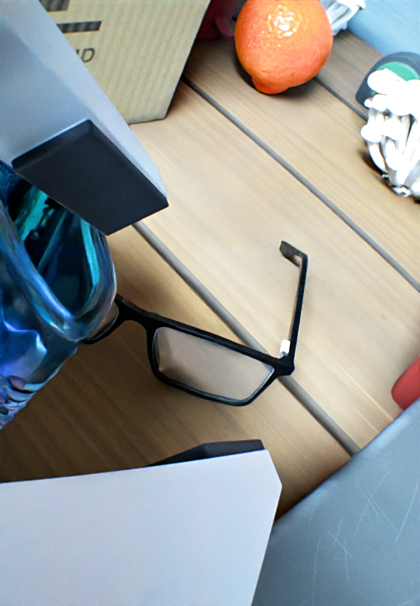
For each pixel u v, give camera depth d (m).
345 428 0.347
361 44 0.743
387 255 0.467
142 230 0.400
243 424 0.328
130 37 0.399
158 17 0.401
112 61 0.406
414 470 0.235
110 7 0.370
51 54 0.074
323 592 0.191
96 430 0.297
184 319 0.361
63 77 0.075
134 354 0.334
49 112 0.079
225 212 0.434
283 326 0.382
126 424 0.305
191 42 0.438
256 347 0.367
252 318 0.378
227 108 0.526
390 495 0.224
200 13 0.421
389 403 0.370
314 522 0.207
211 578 0.051
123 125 0.101
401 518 0.219
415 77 0.572
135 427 0.306
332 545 0.204
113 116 0.096
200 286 0.383
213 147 0.480
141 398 0.318
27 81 0.072
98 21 0.373
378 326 0.411
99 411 0.305
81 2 0.354
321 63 0.524
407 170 0.520
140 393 0.319
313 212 0.468
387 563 0.205
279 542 0.199
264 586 0.187
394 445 0.240
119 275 0.366
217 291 0.383
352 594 0.193
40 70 0.071
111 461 0.290
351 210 0.488
